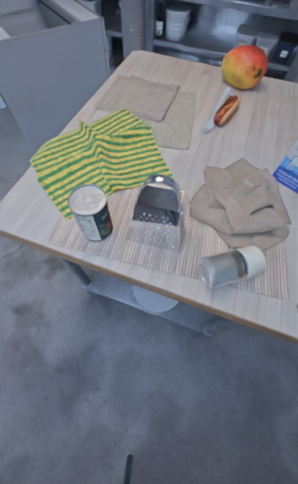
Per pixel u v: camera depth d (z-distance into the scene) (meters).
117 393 1.012
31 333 1.120
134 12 0.759
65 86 1.132
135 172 0.539
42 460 0.895
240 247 0.429
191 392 1.023
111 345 1.106
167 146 0.589
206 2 1.457
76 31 0.994
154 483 0.874
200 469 0.898
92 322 1.155
